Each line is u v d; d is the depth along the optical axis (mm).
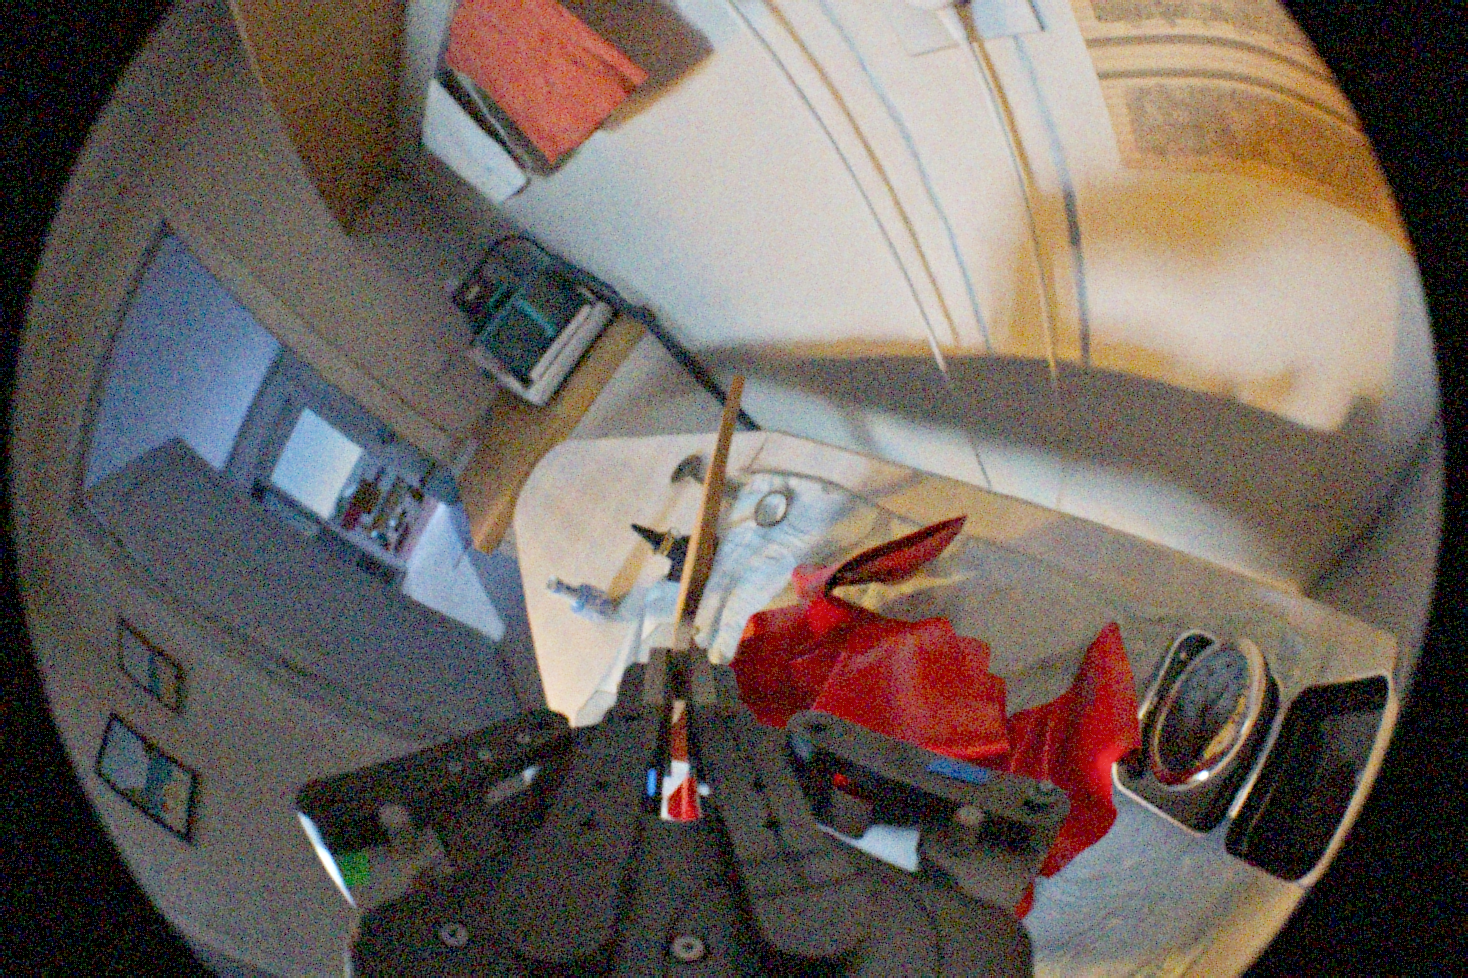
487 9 174
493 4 168
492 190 421
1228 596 109
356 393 860
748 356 687
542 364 718
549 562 470
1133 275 193
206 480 1007
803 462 327
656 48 250
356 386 856
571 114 254
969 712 121
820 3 166
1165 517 334
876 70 194
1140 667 129
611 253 627
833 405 661
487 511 681
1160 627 129
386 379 915
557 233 658
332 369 804
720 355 747
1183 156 79
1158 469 299
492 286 737
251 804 528
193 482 909
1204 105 52
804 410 743
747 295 532
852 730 79
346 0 141
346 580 1536
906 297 372
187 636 537
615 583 382
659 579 348
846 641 178
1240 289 127
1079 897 84
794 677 183
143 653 375
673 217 464
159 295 631
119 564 345
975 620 196
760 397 809
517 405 896
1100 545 171
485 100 390
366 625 1400
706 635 294
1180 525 321
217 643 635
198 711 534
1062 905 87
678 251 526
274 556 1176
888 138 238
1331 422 94
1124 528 408
